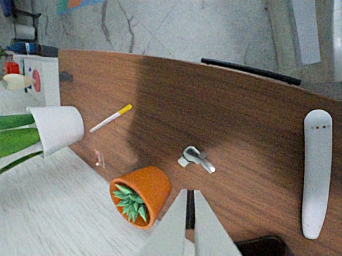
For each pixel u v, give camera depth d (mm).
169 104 248
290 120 161
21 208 298
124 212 255
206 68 200
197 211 62
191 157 226
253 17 658
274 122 172
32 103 934
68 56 387
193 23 832
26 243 238
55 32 1770
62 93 463
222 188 236
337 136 135
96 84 342
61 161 493
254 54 713
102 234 306
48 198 349
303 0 381
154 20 959
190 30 854
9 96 983
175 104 242
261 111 177
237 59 767
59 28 1685
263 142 185
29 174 400
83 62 351
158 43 995
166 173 294
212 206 256
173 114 249
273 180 188
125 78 286
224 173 227
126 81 286
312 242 172
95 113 376
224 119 206
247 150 199
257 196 206
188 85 221
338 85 540
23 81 776
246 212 222
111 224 334
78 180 436
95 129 383
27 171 408
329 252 163
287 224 189
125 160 357
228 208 239
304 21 398
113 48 1236
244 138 197
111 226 329
